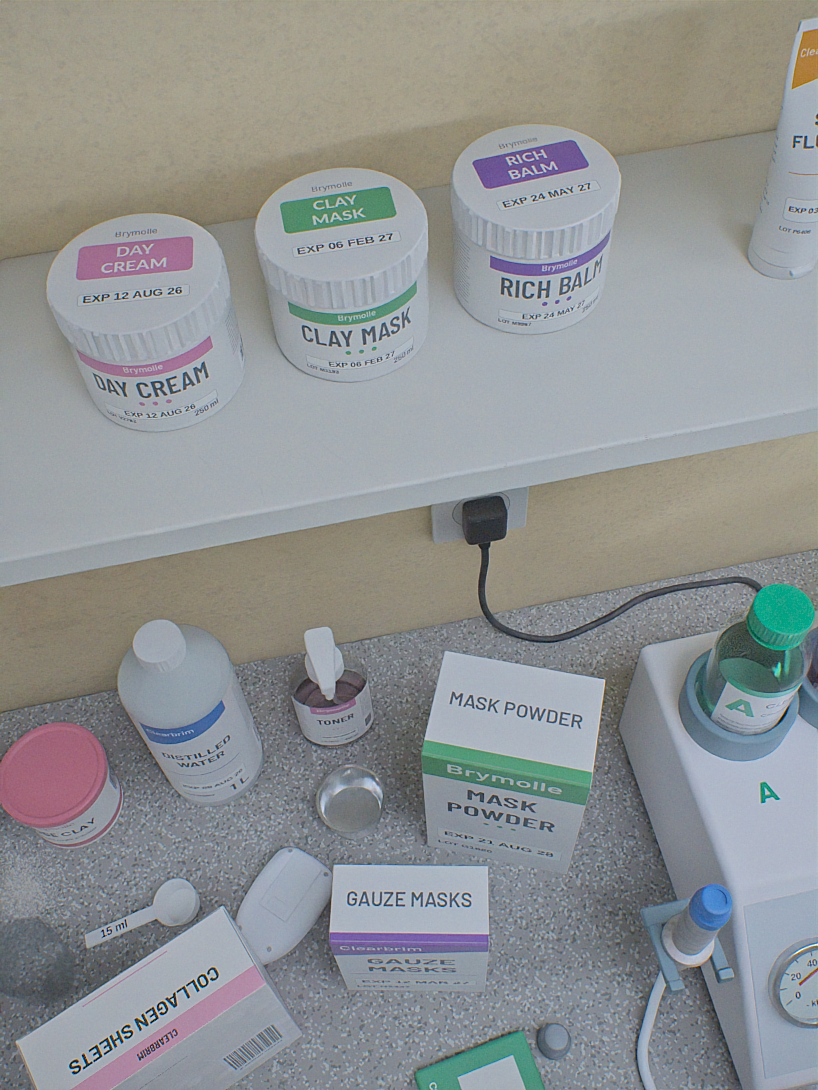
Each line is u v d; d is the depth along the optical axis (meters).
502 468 0.519
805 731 0.789
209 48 0.541
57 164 0.576
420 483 0.515
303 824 0.935
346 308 0.508
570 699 0.773
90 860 0.926
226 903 0.900
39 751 0.902
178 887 0.901
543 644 1.024
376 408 0.541
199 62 0.546
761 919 0.734
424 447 0.525
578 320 0.565
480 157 0.537
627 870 0.901
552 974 0.858
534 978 0.857
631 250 0.598
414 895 0.749
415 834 0.926
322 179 0.533
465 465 0.518
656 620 1.034
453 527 0.922
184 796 0.941
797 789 0.765
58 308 0.489
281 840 0.928
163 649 0.779
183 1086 0.742
